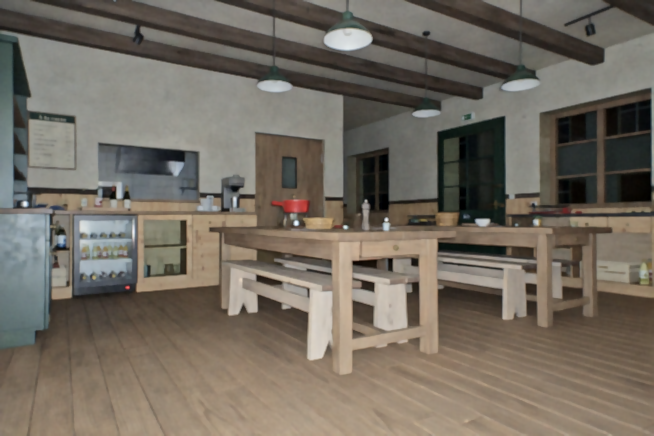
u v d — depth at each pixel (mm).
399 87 6706
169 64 5563
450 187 7239
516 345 2759
